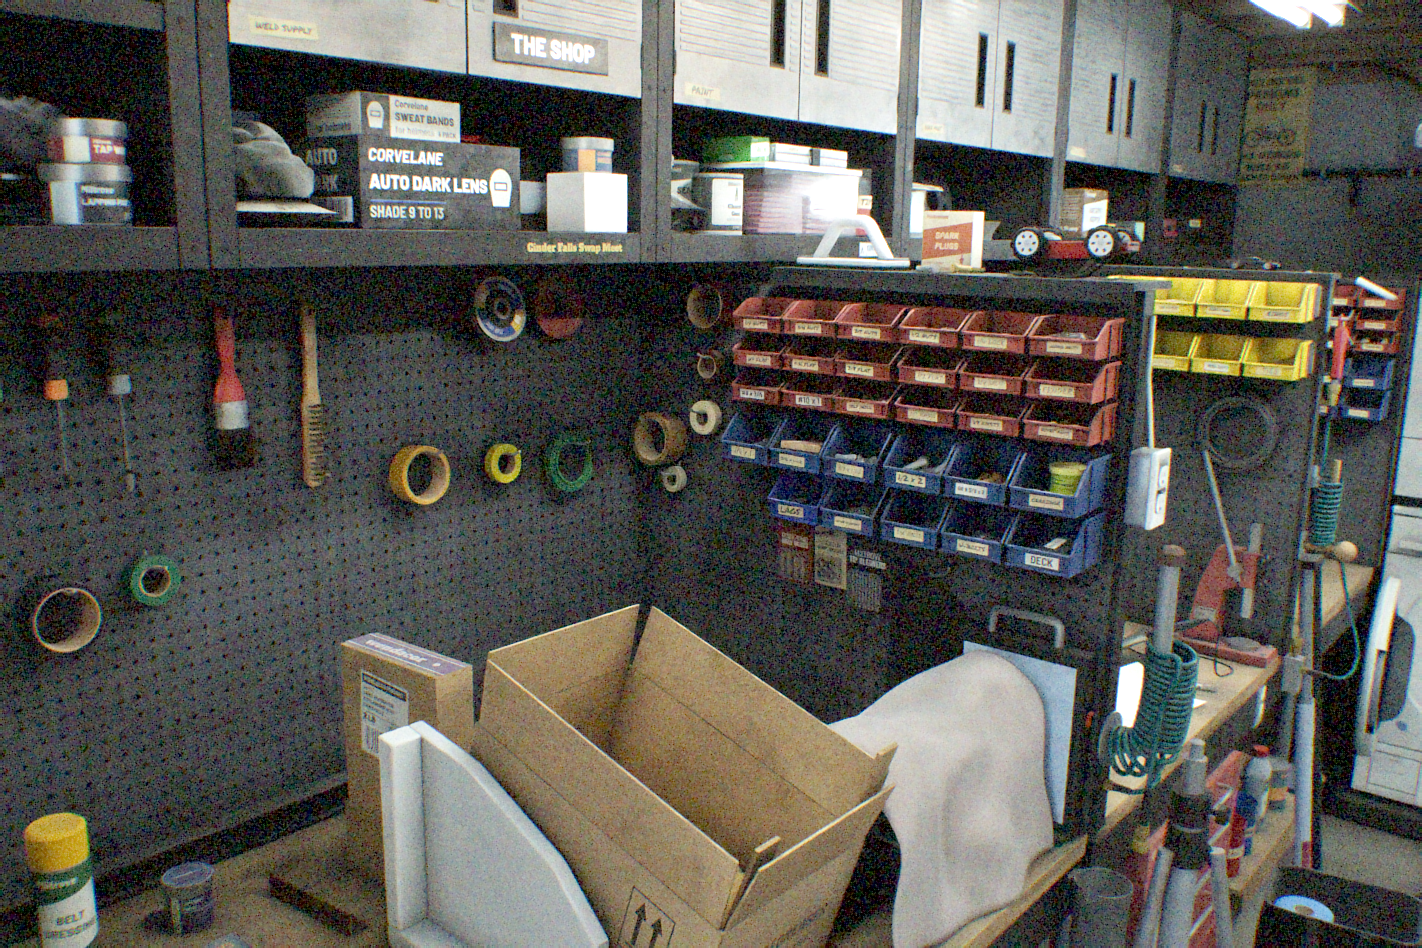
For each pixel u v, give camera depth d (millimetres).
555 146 1888
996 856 1593
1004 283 1723
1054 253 1714
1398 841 3699
